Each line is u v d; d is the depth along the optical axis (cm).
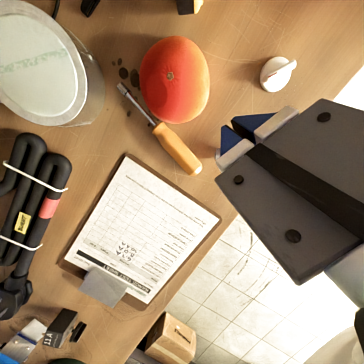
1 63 24.6
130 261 38.9
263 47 26.2
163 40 23.6
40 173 31.8
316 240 7.9
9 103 26.0
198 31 26.1
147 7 25.7
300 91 27.6
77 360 49.9
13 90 25.5
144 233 36.6
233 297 157.5
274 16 25.2
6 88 25.4
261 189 10.2
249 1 24.9
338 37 25.6
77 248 38.6
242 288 153.9
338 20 25.1
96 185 34.4
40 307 44.9
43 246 39.4
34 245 37.2
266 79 25.4
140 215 35.3
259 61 26.7
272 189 9.9
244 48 26.4
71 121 26.6
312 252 7.8
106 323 45.6
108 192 34.1
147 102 26.3
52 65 24.2
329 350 10.3
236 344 174.0
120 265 39.4
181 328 165.3
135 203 34.5
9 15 23.0
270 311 159.4
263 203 9.8
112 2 25.8
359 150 8.9
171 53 22.7
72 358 49.9
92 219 36.2
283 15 25.1
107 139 31.5
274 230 8.9
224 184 11.6
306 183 8.7
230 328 168.5
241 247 141.6
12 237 37.6
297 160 10.0
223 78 27.6
